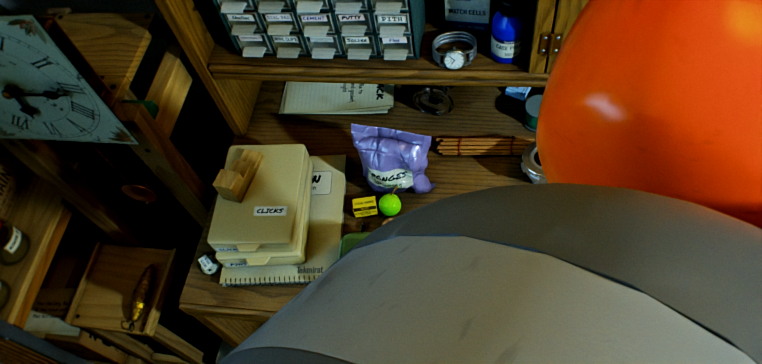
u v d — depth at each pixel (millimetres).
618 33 189
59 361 1167
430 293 89
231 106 1006
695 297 85
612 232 96
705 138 176
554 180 236
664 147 182
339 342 84
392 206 912
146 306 1157
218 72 917
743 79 173
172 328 1627
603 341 77
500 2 759
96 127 758
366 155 894
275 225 860
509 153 958
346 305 94
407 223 116
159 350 1599
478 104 1035
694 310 83
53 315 1324
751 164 175
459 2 832
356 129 898
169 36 940
